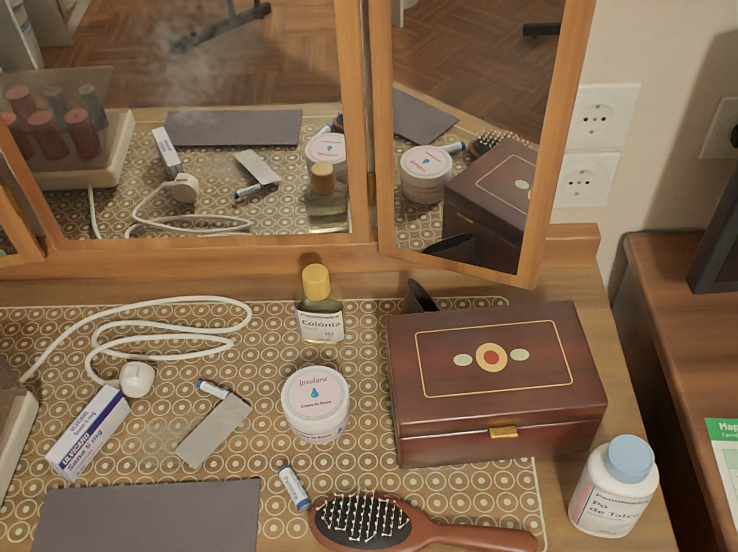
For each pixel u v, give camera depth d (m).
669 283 0.829
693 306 0.806
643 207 0.870
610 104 0.746
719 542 0.648
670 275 0.837
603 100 0.742
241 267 0.909
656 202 0.864
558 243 0.876
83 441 0.727
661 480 0.821
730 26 0.689
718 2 0.670
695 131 0.783
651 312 0.807
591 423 0.690
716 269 0.712
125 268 0.911
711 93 0.746
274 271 0.915
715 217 0.681
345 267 0.909
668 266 0.846
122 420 0.779
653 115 0.767
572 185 0.833
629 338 0.920
